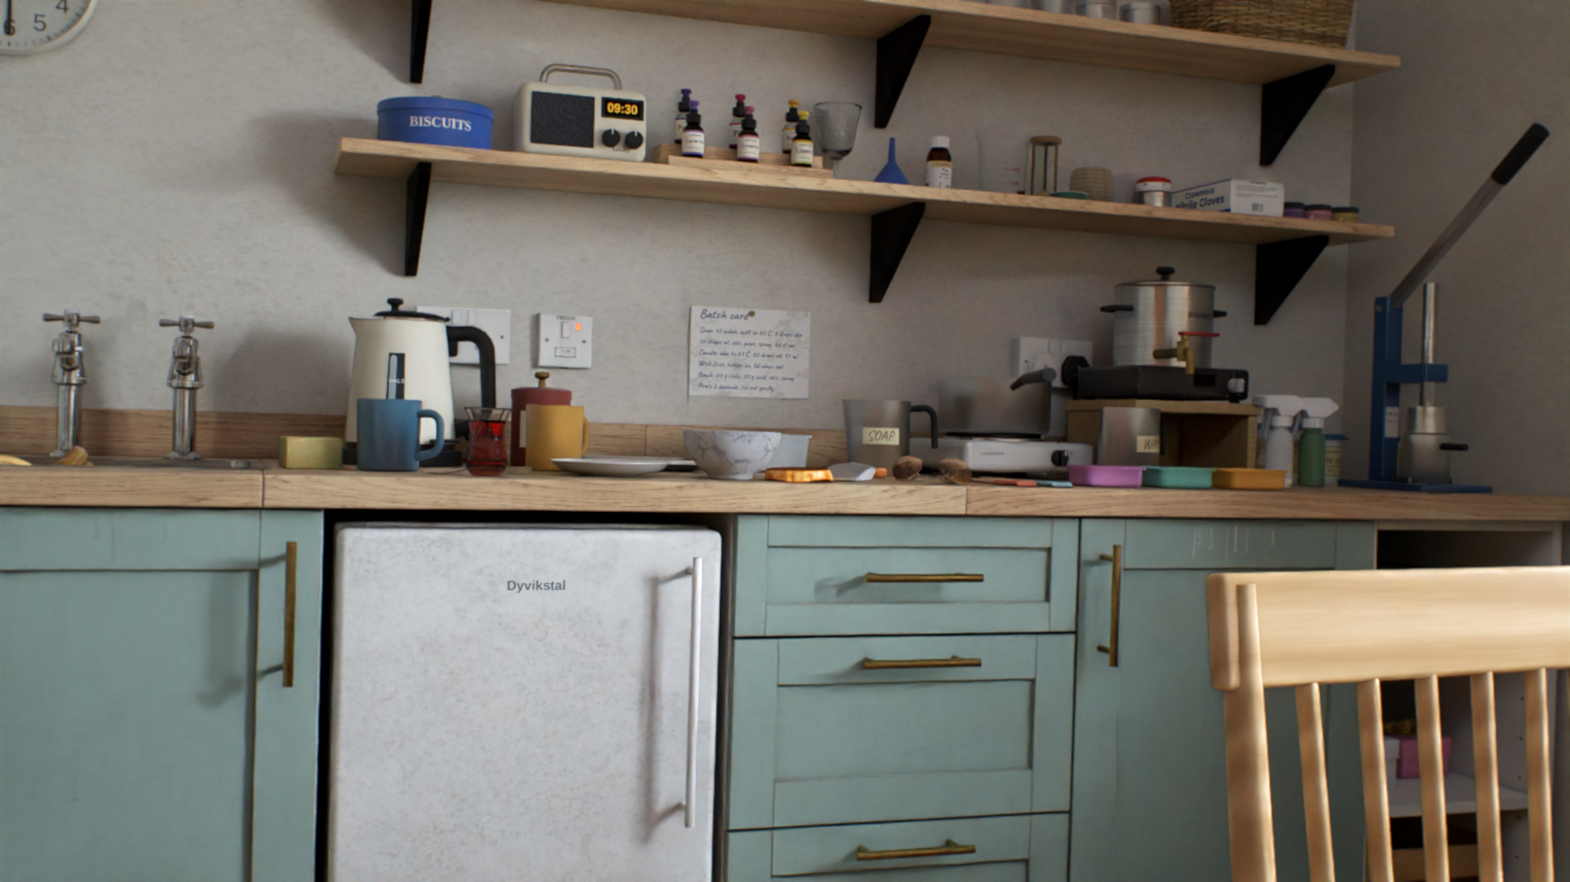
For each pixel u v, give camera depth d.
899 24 2.573
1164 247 2.877
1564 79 2.518
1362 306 2.964
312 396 2.400
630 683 1.976
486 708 1.919
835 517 2.055
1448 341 2.748
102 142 2.297
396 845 1.888
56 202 2.279
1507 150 2.629
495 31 2.477
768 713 2.031
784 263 2.641
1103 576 2.186
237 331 2.363
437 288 2.457
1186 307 2.587
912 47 2.544
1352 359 2.987
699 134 2.417
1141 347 2.604
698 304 2.594
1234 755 1.001
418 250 2.387
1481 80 2.689
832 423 2.675
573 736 1.954
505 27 2.482
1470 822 2.618
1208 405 2.566
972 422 2.498
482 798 1.920
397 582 1.881
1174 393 2.563
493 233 2.483
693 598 1.957
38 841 1.763
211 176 2.346
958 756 2.129
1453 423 2.732
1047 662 2.161
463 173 2.358
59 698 1.767
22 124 2.262
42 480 1.731
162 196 2.325
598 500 1.932
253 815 1.830
